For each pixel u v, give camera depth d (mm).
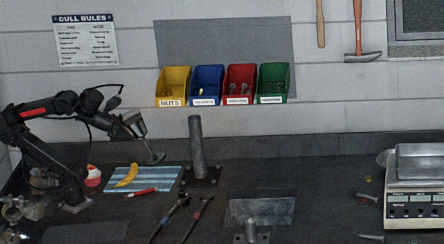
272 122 4241
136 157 4270
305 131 4259
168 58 4127
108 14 4054
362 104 4220
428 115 4244
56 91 4171
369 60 4095
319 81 4179
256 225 3721
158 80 4023
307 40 4113
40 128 4229
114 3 4041
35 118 4213
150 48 4112
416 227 3768
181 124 4236
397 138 4263
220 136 4259
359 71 4166
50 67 4133
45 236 3810
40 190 3923
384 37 4115
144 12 4057
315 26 4092
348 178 4119
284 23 4083
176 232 3812
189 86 4078
